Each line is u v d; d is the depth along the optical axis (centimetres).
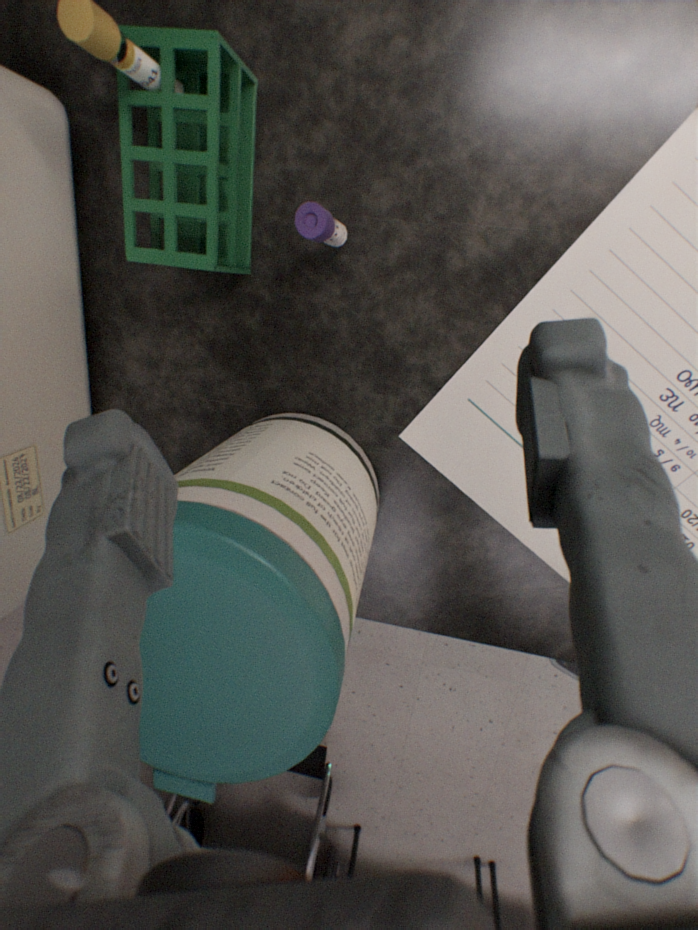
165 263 26.1
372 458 33.5
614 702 5.8
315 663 17.5
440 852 176.1
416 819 172.7
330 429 31.5
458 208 27.6
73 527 10.2
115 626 8.8
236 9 26.3
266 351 32.3
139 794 6.6
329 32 25.9
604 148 25.5
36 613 8.6
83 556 9.3
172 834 6.7
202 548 16.7
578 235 27.0
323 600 18.0
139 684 8.7
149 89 23.9
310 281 30.4
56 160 27.7
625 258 26.8
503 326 29.1
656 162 25.2
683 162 25.0
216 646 18.0
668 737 5.4
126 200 25.3
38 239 27.4
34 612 8.6
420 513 34.2
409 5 25.0
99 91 28.9
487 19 24.6
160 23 27.2
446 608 36.4
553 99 25.2
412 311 29.9
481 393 30.6
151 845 6.0
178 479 21.6
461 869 177.1
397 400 31.9
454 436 31.9
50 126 27.0
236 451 24.7
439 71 25.7
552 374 10.2
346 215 28.7
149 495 11.2
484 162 26.6
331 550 20.9
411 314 29.9
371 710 159.7
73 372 31.8
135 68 22.0
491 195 27.1
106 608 8.7
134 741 7.9
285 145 28.1
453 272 28.7
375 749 165.1
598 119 25.1
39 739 6.8
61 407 31.3
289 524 19.6
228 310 31.9
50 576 9.1
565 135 25.6
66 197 28.9
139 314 33.1
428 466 33.0
